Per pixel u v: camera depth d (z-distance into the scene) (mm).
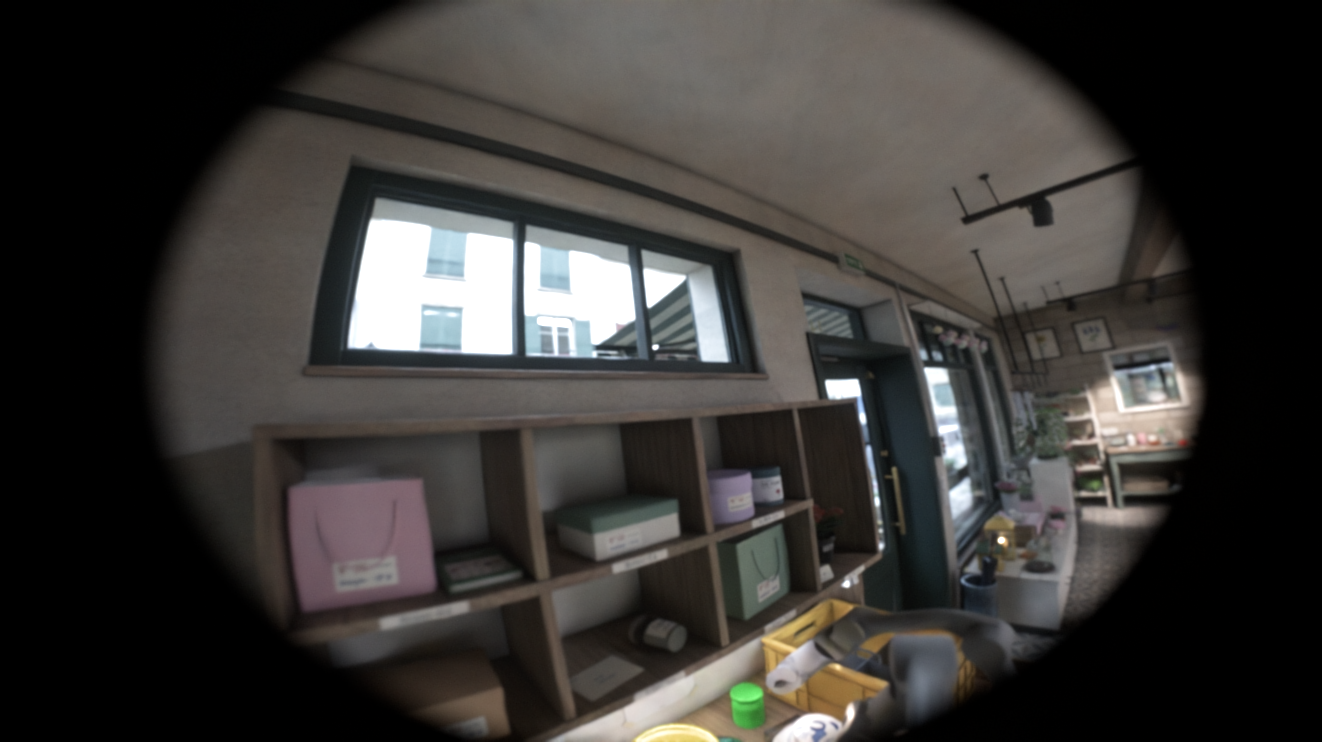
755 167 1417
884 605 1898
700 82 972
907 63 889
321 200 658
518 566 507
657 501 676
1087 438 3727
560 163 1025
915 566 2023
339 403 611
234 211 555
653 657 594
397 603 393
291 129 634
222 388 503
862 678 642
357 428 405
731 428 1051
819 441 1176
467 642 579
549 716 433
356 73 737
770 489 844
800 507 830
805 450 1211
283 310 586
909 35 790
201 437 467
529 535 497
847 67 917
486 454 672
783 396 1364
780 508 804
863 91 1012
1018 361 4425
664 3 705
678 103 1054
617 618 759
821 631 636
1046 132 1148
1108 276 3035
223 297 528
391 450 617
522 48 794
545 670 469
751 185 1545
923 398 2213
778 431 934
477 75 858
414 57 761
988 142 1238
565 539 627
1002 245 2271
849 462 1093
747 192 1598
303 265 620
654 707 726
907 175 1486
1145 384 3331
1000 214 1837
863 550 1024
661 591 755
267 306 571
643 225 1221
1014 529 2222
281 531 355
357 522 414
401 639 522
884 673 739
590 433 859
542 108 1019
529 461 523
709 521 677
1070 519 2437
